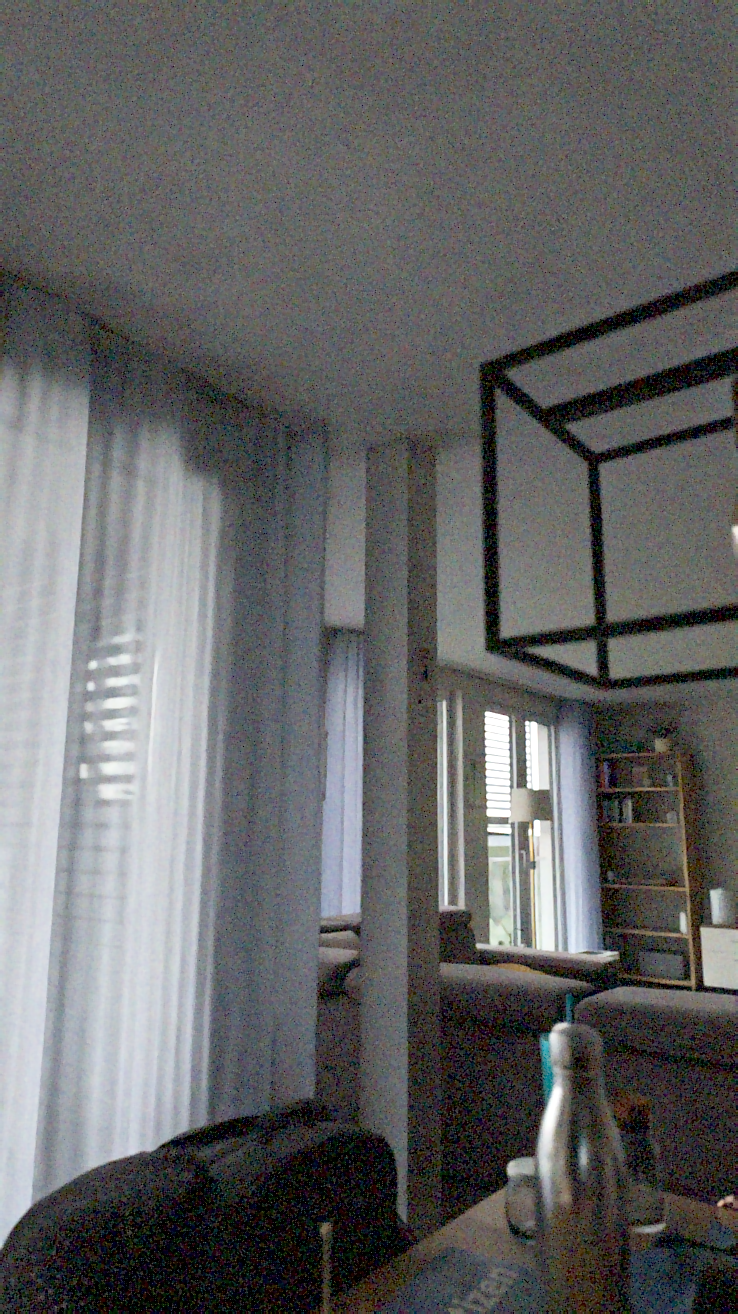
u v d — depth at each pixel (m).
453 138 1.453
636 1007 2.083
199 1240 0.884
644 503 3.051
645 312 0.681
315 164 1.514
